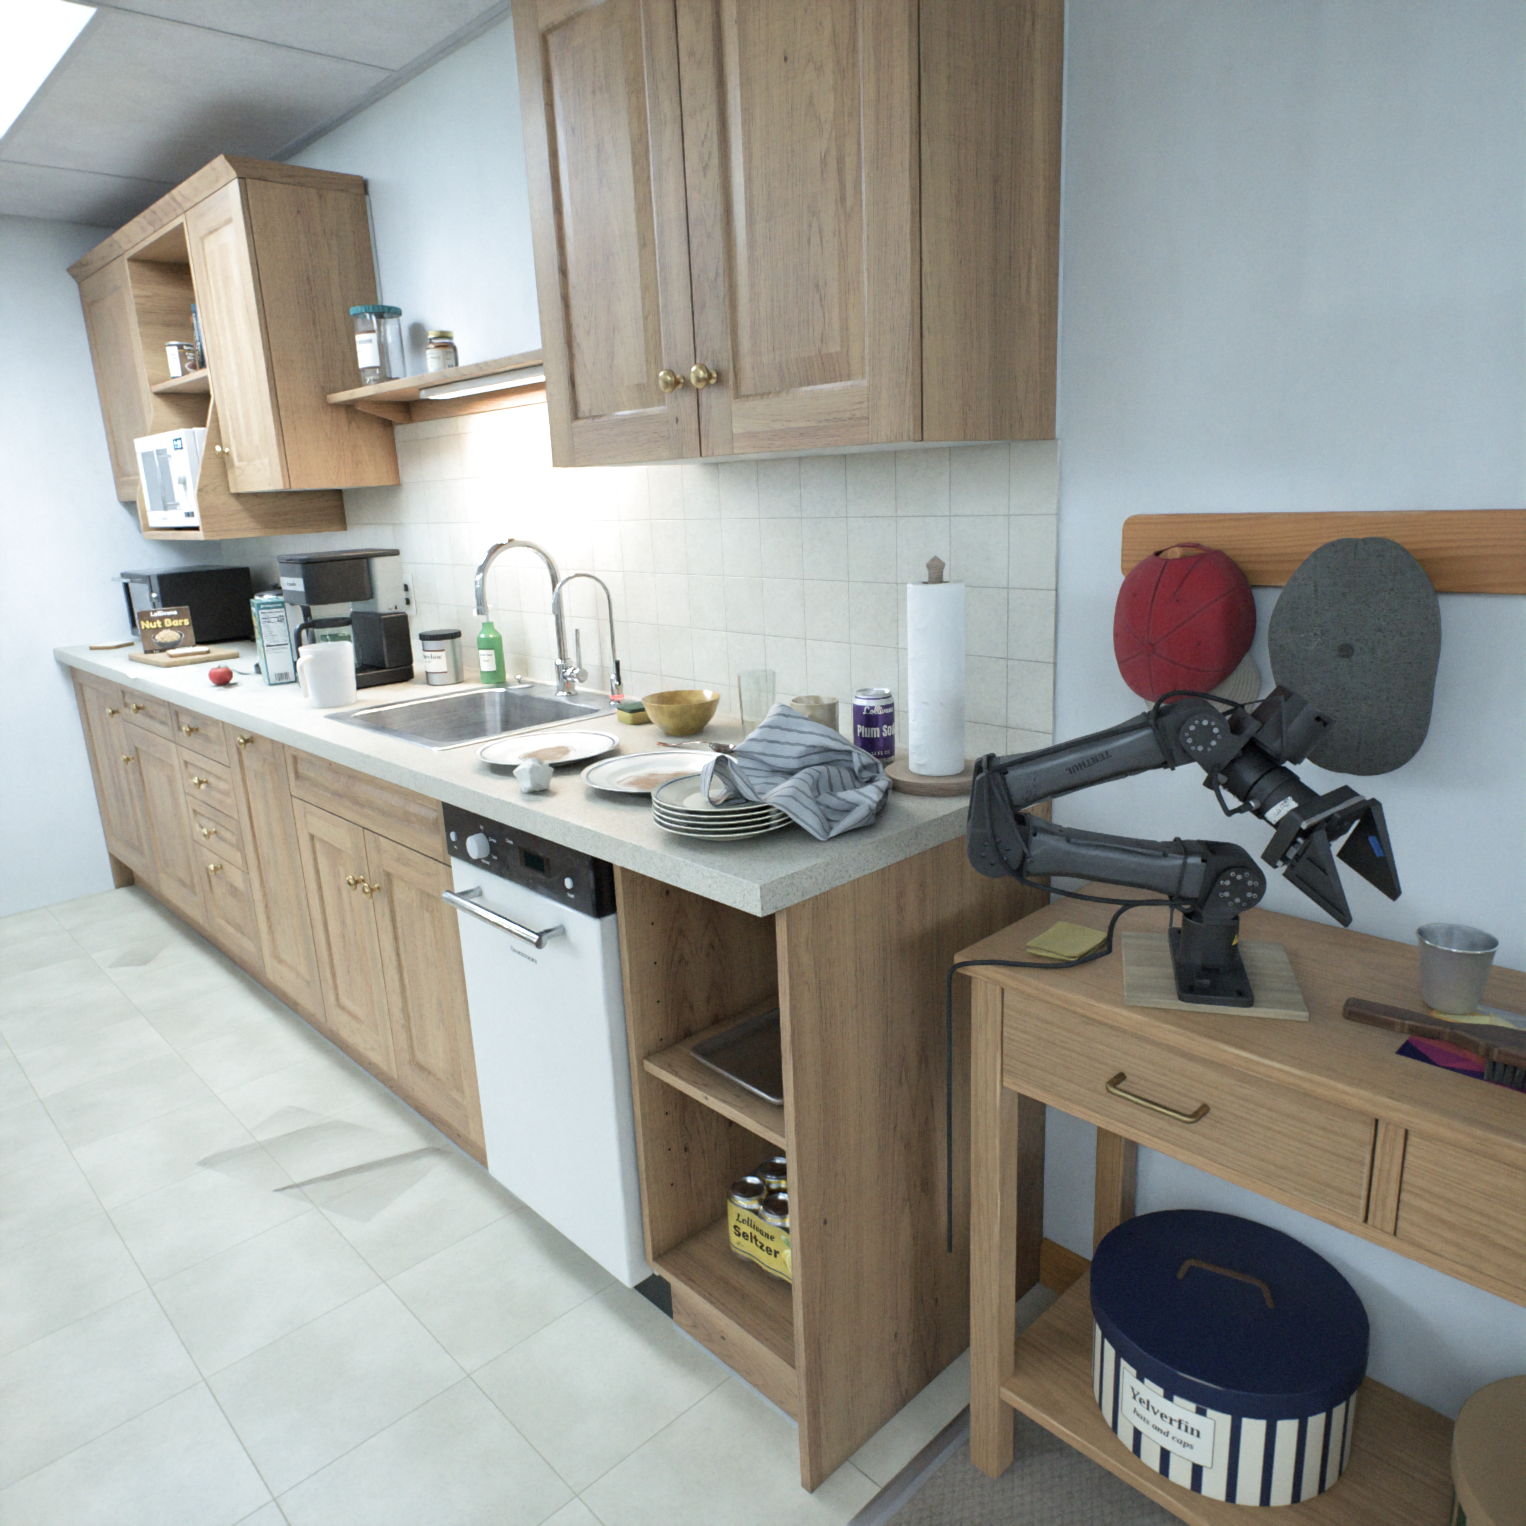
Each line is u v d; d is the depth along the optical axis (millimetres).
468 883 1872
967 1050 1614
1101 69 1400
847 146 1316
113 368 3619
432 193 2601
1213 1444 1287
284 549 3700
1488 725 1234
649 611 2302
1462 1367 1400
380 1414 1673
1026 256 1427
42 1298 1956
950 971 1342
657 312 1626
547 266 1787
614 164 1620
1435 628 1152
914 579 1774
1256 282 1317
